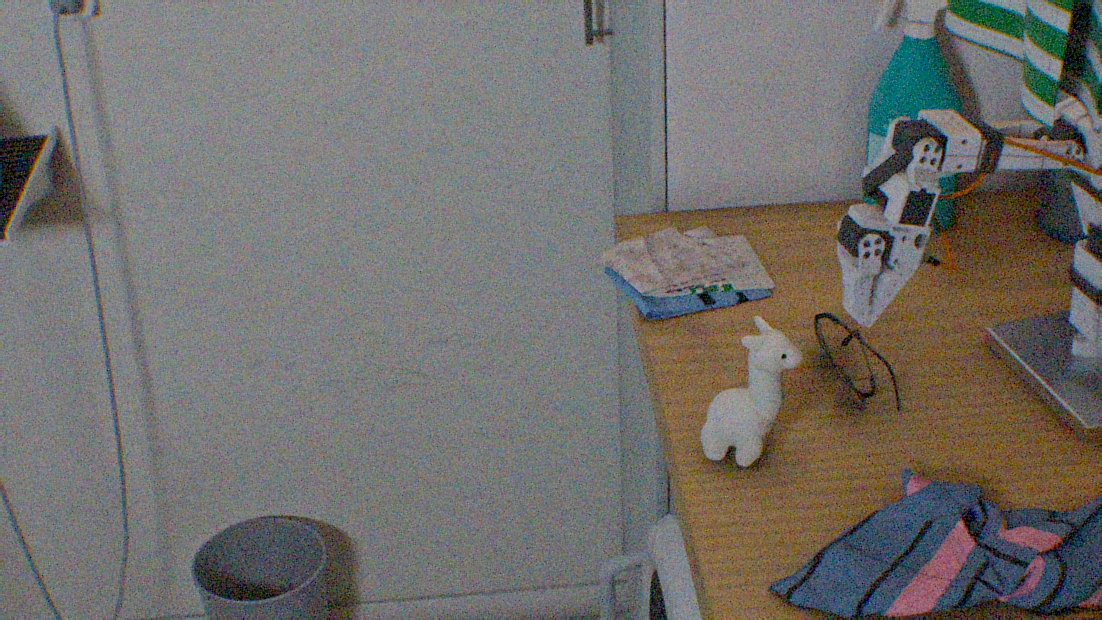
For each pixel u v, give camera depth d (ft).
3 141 6.748
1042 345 4.857
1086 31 2.672
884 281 4.352
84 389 7.561
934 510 4.145
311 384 7.667
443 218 7.263
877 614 3.966
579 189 7.248
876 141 5.448
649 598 6.162
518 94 6.974
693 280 5.281
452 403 7.799
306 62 6.800
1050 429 4.592
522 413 7.867
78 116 6.823
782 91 5.577
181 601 8.298
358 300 7.448
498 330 7.604
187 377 7.581
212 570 7.830
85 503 7.913
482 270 7.425
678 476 4.467
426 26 6.765
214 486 7.930
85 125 6.849
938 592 3.928
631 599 8.051
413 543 8.231
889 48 5.522
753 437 4.400
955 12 2.976
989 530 4.133
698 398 4.784
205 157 6.989
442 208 7.236
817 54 5.512
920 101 5.324
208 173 7.031
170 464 7.836
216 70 6.777
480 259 7.393
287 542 7.949
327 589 8.341
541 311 7.571
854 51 5.518
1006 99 5.665
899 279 4.342
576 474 8.092
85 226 6.690
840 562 4.038
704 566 4.144
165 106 6.841
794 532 4.246
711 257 5.407
